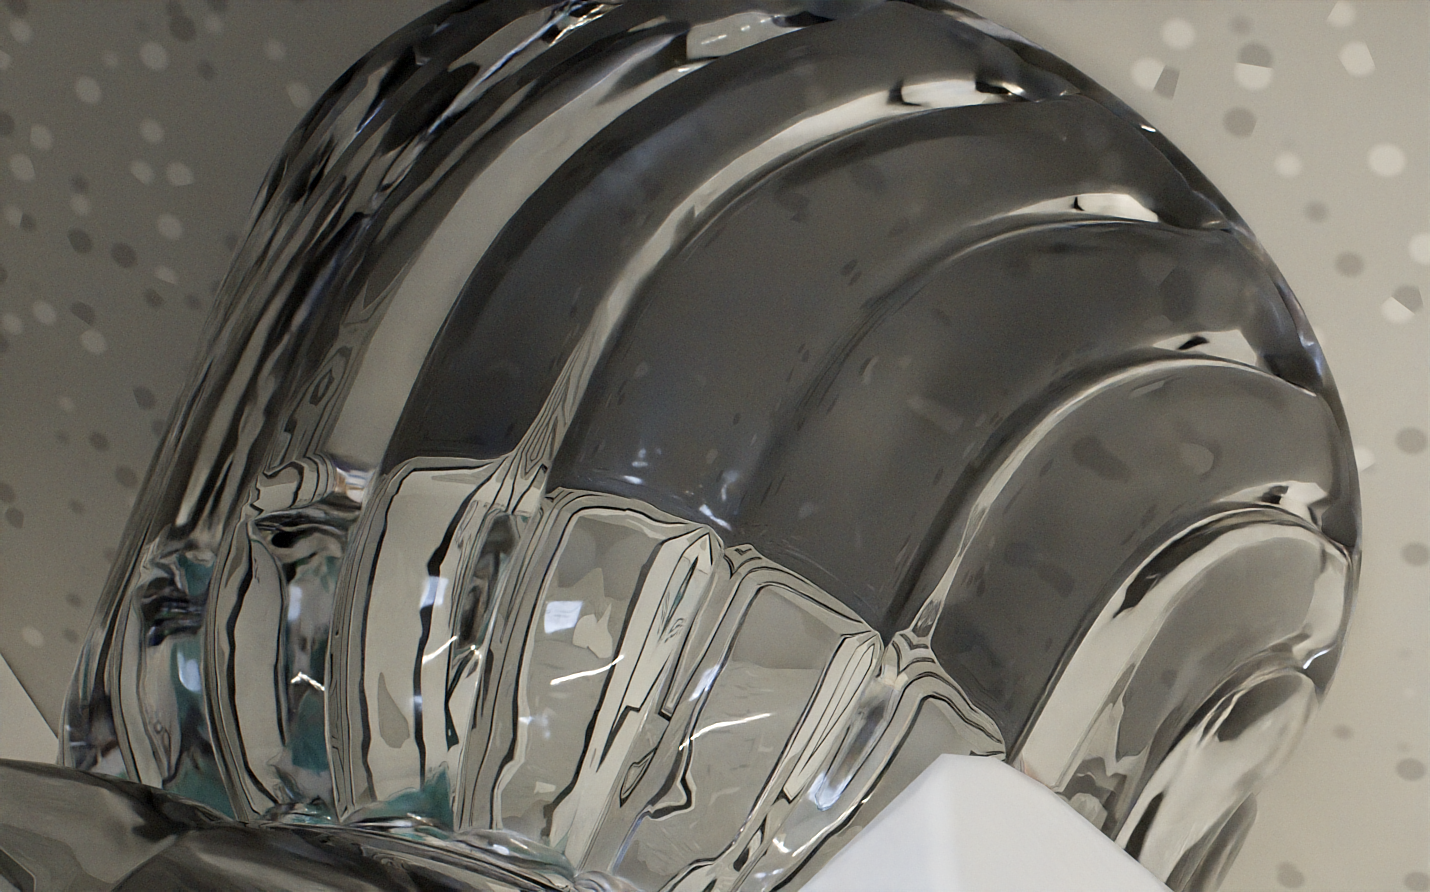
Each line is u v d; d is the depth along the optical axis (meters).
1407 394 0.139
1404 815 0.158
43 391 0.151
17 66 0.136
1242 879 0.163
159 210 0.141
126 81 0.136
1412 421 0.140
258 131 0.137
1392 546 0.145
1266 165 0.131
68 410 0.152
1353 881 0.162
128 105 0.137
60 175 0.141
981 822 0.057
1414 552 0.145
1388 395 0.139
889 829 0.057
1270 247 0.134
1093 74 0.129
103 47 0.135
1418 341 0.137
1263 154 0.131
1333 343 0.137
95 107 0.137
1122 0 0.126
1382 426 0.140
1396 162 0.130
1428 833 0.159
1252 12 0.126
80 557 0.160
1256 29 0.126
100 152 0.139
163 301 0.145
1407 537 0.145
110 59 0.135
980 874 0.055
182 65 0.135
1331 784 0.157
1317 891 0.163
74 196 0.141
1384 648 0.150
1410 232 0.132
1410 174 0.130
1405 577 0.147
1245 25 0.126
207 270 0.144
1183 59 0.128
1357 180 0.131
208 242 0.142
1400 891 0.162
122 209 0.142
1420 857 0.160
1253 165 0.131
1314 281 0.135
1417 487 0.143
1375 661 0.151
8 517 0.158
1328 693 0.153
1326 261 0.134
